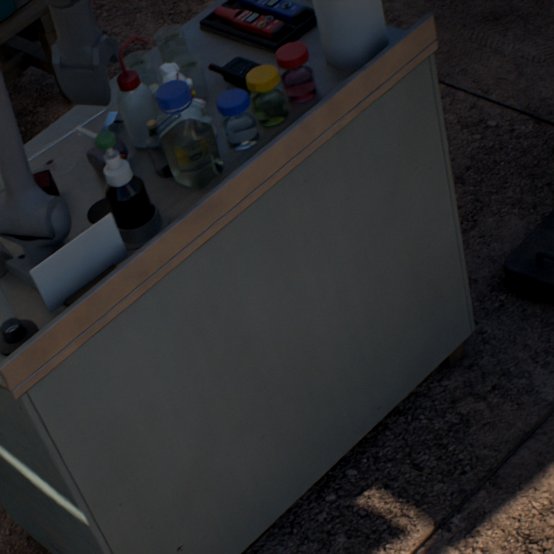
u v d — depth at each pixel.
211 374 2.106
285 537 2.467
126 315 1.916
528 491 2.376
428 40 2.103
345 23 2.067
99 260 1.918
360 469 2.528
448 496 2.421
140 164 2.119
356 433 2.469
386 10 3.642
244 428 2.227
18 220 1.903
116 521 2.105
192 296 1.995
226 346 2.101
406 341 2.448
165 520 2.190
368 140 2.117
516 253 2.728
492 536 2.331
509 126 3.124
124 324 1.922
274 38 2.234
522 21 3.411
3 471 2.334
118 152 1.897
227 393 2.155
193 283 1.984
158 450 2.099
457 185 3.025
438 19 3.534
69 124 2.269
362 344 2.356
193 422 2.128
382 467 2.515
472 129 3.158
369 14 2.064
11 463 2.224
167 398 2.059
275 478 2.354
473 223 2.923
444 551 2.339
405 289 2.372
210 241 1.969
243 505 2.323
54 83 3.906
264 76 2.031
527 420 2.490
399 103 2.130
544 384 2.539
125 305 1.900
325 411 2.369
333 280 2.216
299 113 2.087
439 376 2.634
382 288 2.322
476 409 2.546
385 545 2.386
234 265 2.029
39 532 2.468
